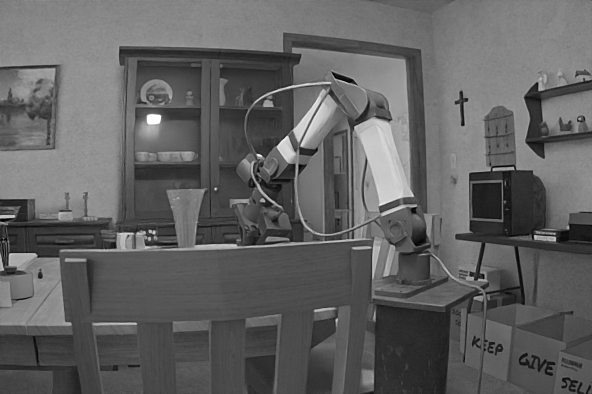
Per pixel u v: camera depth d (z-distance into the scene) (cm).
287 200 299.0
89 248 245.9
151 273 54.5
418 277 90.4
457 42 348.9
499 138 310.3
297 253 60.9
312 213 642.2
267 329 93.3
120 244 132.1
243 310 57.6
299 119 683.7
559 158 260.5
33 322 73.4
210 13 317.1
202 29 315.4
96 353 54.9
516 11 284.7
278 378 63.2
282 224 112.1
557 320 230.4
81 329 52.5
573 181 250.3
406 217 91.0
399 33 367.4
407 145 424.1
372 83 481.1
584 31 232.4
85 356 53.1
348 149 868.1
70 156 286.4
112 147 295.9
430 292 88.0
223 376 60.2
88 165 290.6
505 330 226.4
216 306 56.4
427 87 375.4
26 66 272.6
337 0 349.5
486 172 249.5
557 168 262.4
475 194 257.9
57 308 85.1
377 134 95.5
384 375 89.3
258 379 137.2
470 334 252.5
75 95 287.0
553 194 266.0
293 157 108.2
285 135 298.7
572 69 245.2
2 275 88.5
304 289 61.4
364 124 96.5
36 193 278.4
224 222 274.8
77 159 288.0
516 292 295.7
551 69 261.4
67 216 248.1
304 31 340.4
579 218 186.4
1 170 269.8
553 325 229.4
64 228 241.2
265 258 58.9
